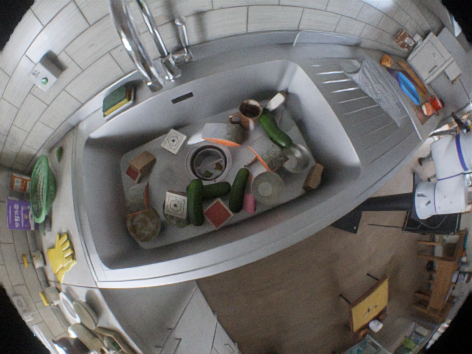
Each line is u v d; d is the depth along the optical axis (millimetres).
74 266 236
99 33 164
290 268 994
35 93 132
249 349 767
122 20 73
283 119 558
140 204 383
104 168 418
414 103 381
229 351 587
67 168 311
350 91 369
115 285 238
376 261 950
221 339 641
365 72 390
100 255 266
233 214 452
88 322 152
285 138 434
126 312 270
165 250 371
